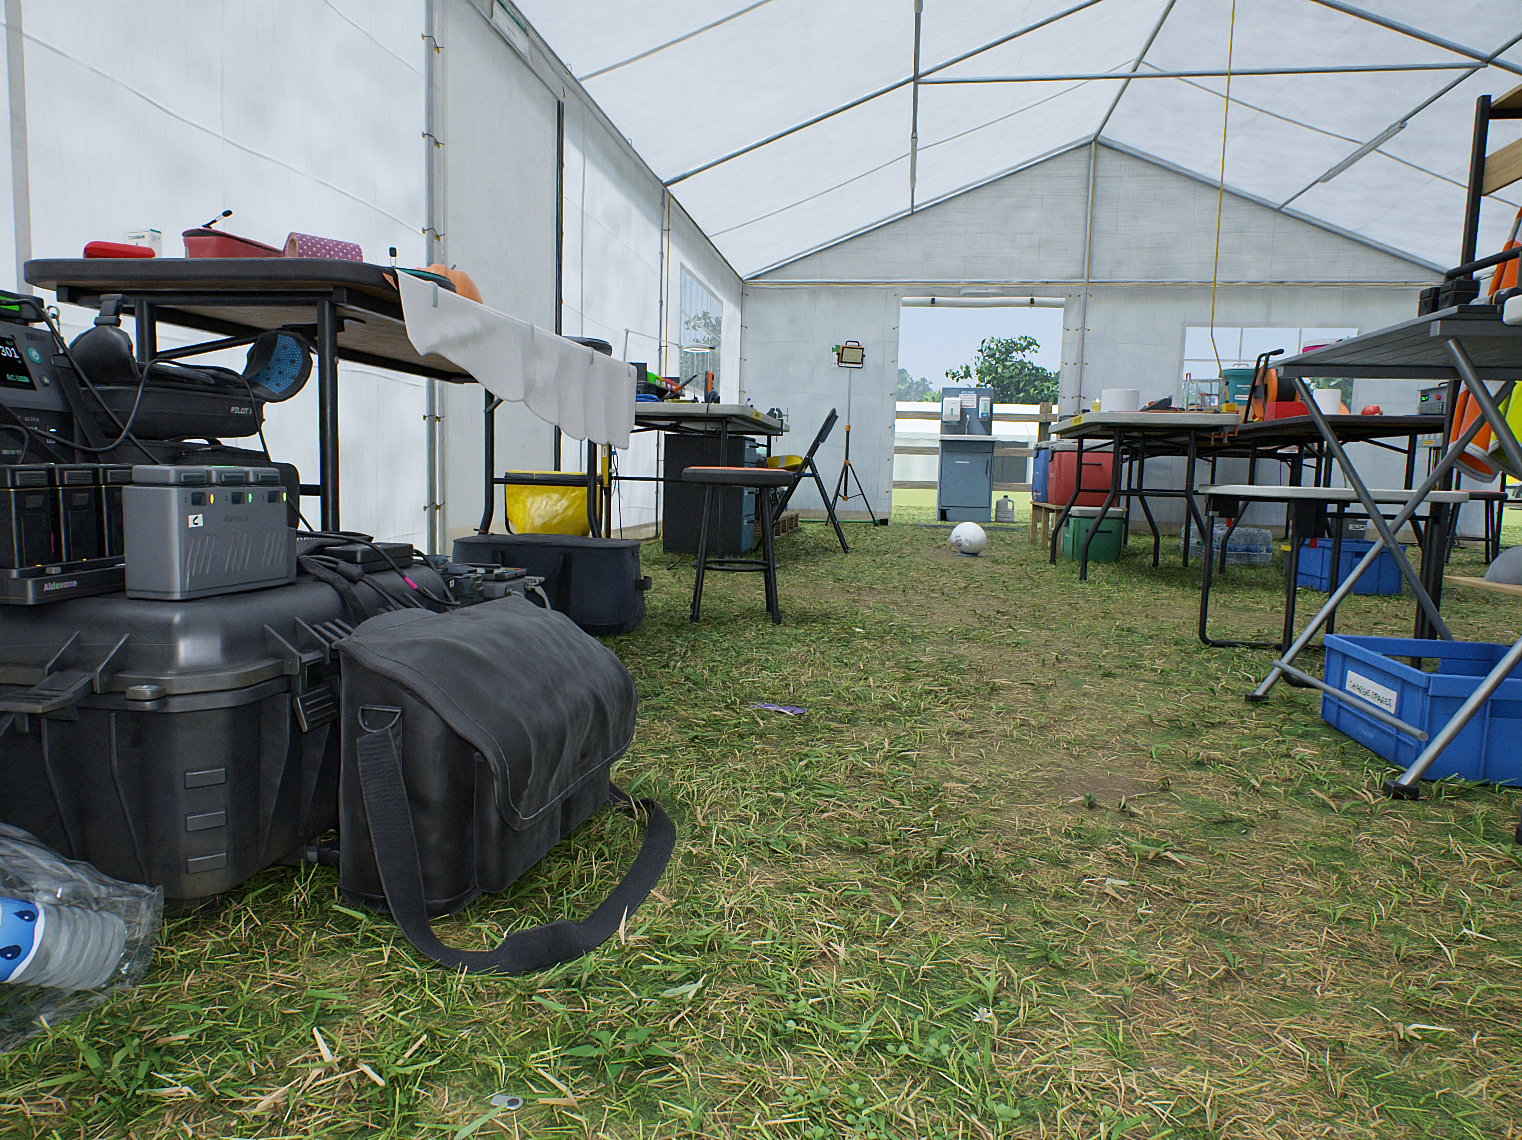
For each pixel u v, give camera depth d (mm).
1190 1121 698
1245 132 7234
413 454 3095
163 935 904
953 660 2361
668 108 5091
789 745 1631
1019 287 8584
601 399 2501
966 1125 687
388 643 954
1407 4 5190
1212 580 4529
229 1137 639
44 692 844
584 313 4658
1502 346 1623
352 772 953
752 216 7311
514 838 985
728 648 2453
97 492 991
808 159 6544
